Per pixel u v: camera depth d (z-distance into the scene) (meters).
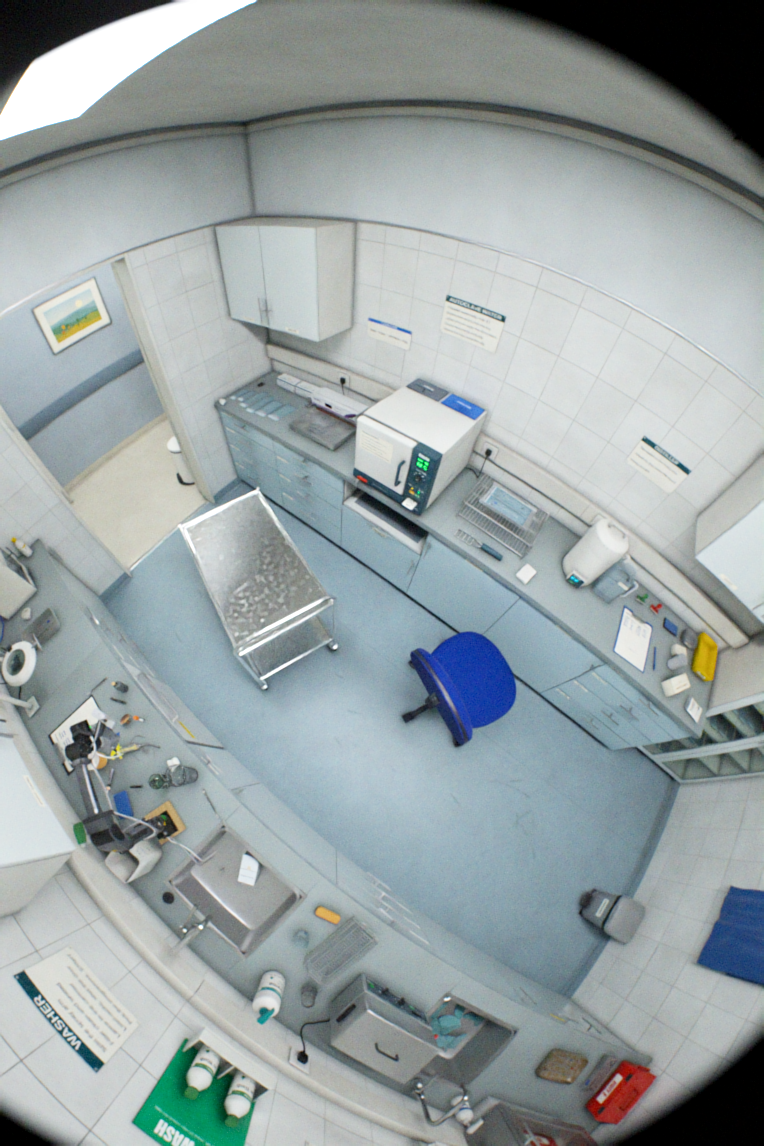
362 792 2.014
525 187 0.733
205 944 0.947
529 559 1.714
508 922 1.582
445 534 1.777
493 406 1.629
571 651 1.675
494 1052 0.690
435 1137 0.385
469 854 1.813
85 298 2.068
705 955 0.703
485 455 1.839
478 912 1.633
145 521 2.966
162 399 2.177
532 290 1.058
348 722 2.214
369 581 2.679
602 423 1.274
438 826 1.905
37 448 2.612
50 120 0.262
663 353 0.870
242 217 1.425
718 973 0.593
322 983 0.890
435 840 1.866
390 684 2.326
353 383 2.095
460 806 1.956
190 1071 0.398
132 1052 0.389
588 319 0.995
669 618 1.553
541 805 1.923
